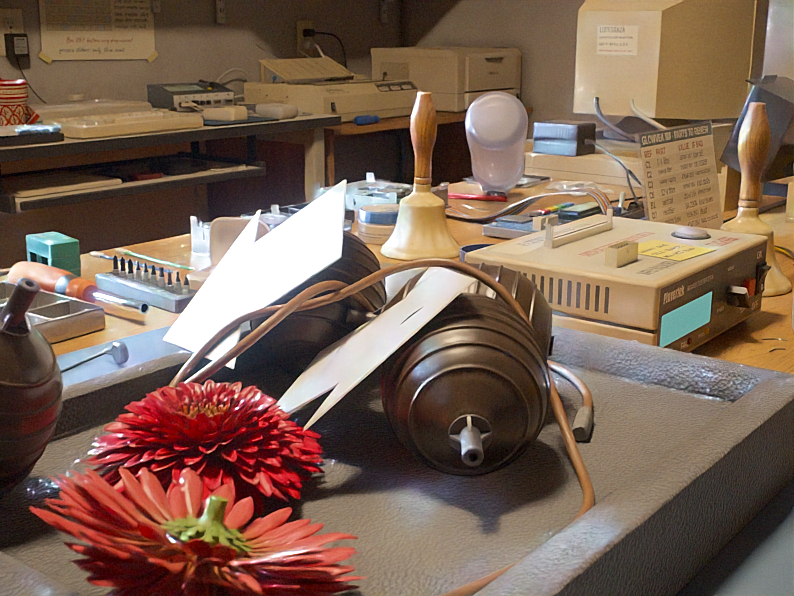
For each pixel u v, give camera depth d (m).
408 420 0.439
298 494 0.425
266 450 0.432
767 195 1.408
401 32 3.816
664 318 0.683
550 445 0.498
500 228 1.120
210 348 0.555
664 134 1.059
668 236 0.814
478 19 3.593
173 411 0.437
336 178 3.684
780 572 0.447
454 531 0.414
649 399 0.558
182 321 0.603
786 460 0.521
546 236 0.771
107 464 0.436
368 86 3.026
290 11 3.386
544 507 0.435
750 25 1.664
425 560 0.392
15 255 2.683
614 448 0.495
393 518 0.425
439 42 3.718
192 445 0.445
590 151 1.556
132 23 2.936
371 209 1.104
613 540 0.371
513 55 3.427
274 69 3.061
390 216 1.088
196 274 0.907
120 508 0.333
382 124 2.950
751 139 0.890
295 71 3.103
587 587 0.357
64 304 0.815
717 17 1.609
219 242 0.947
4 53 2.663
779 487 0.519
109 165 2.601
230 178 2.509
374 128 2.928
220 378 0.583
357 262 0.571
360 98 2.976
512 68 3.435
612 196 1.397
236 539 0.338
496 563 0.390
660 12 1.541
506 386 0.430
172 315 0.837
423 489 0.451
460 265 0.507
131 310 0.810
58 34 2.769
